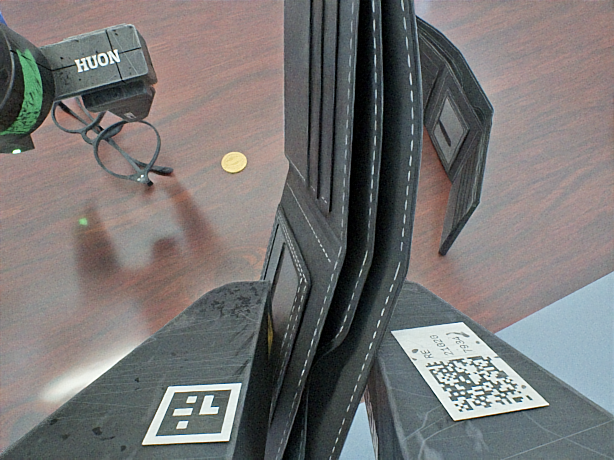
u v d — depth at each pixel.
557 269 0.303
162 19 0.446
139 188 0.343
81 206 0.336
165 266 0.310
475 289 0.297
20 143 0.289
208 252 0.315
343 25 0.070
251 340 0.083
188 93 0.394
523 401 0.063
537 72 0.399
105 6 0.458
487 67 0.403
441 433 0.058
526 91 0.387
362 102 0.074
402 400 0.065
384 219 0.080
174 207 0.334
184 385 0.071
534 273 0.302
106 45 0.218
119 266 0.310
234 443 0.058
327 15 0.077
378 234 0.083
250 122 0.375
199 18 0.446
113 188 0.344
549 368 0.272
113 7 0.457
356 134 0.079
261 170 0.350
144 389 0.070
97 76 0.218
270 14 0.447
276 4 0.455
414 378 0.070
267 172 0.349
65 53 0.216
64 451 0.059
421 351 0.076
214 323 0.090
